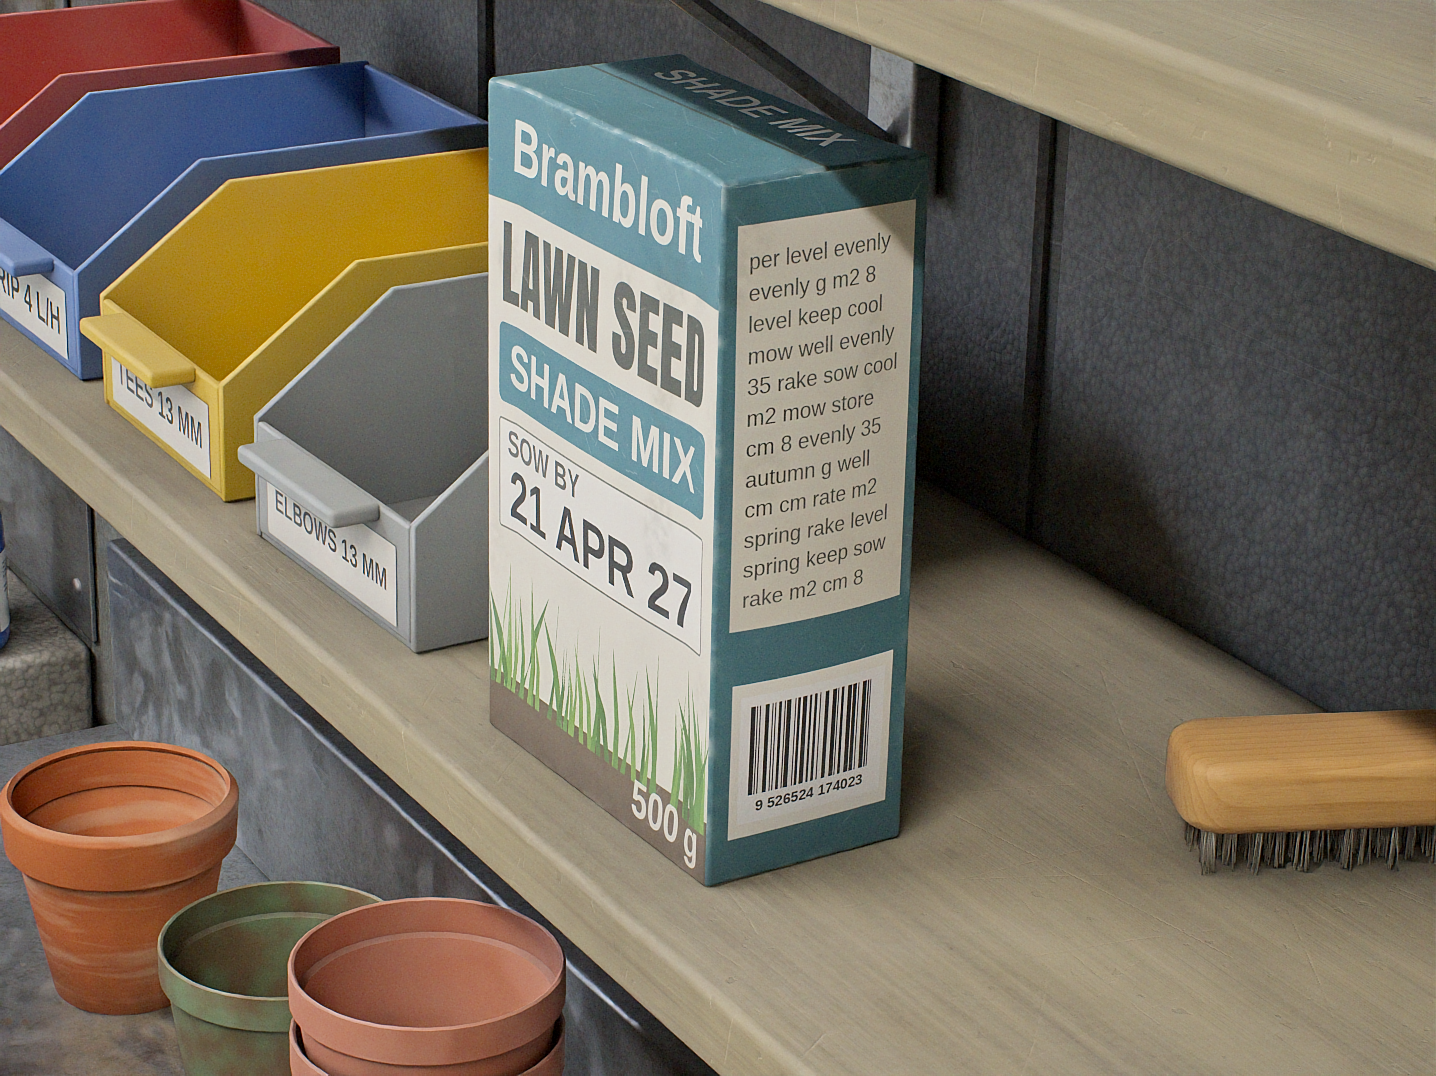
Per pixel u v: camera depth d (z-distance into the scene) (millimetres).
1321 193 598
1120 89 644
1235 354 1038
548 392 930
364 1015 1425
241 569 1102
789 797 906
